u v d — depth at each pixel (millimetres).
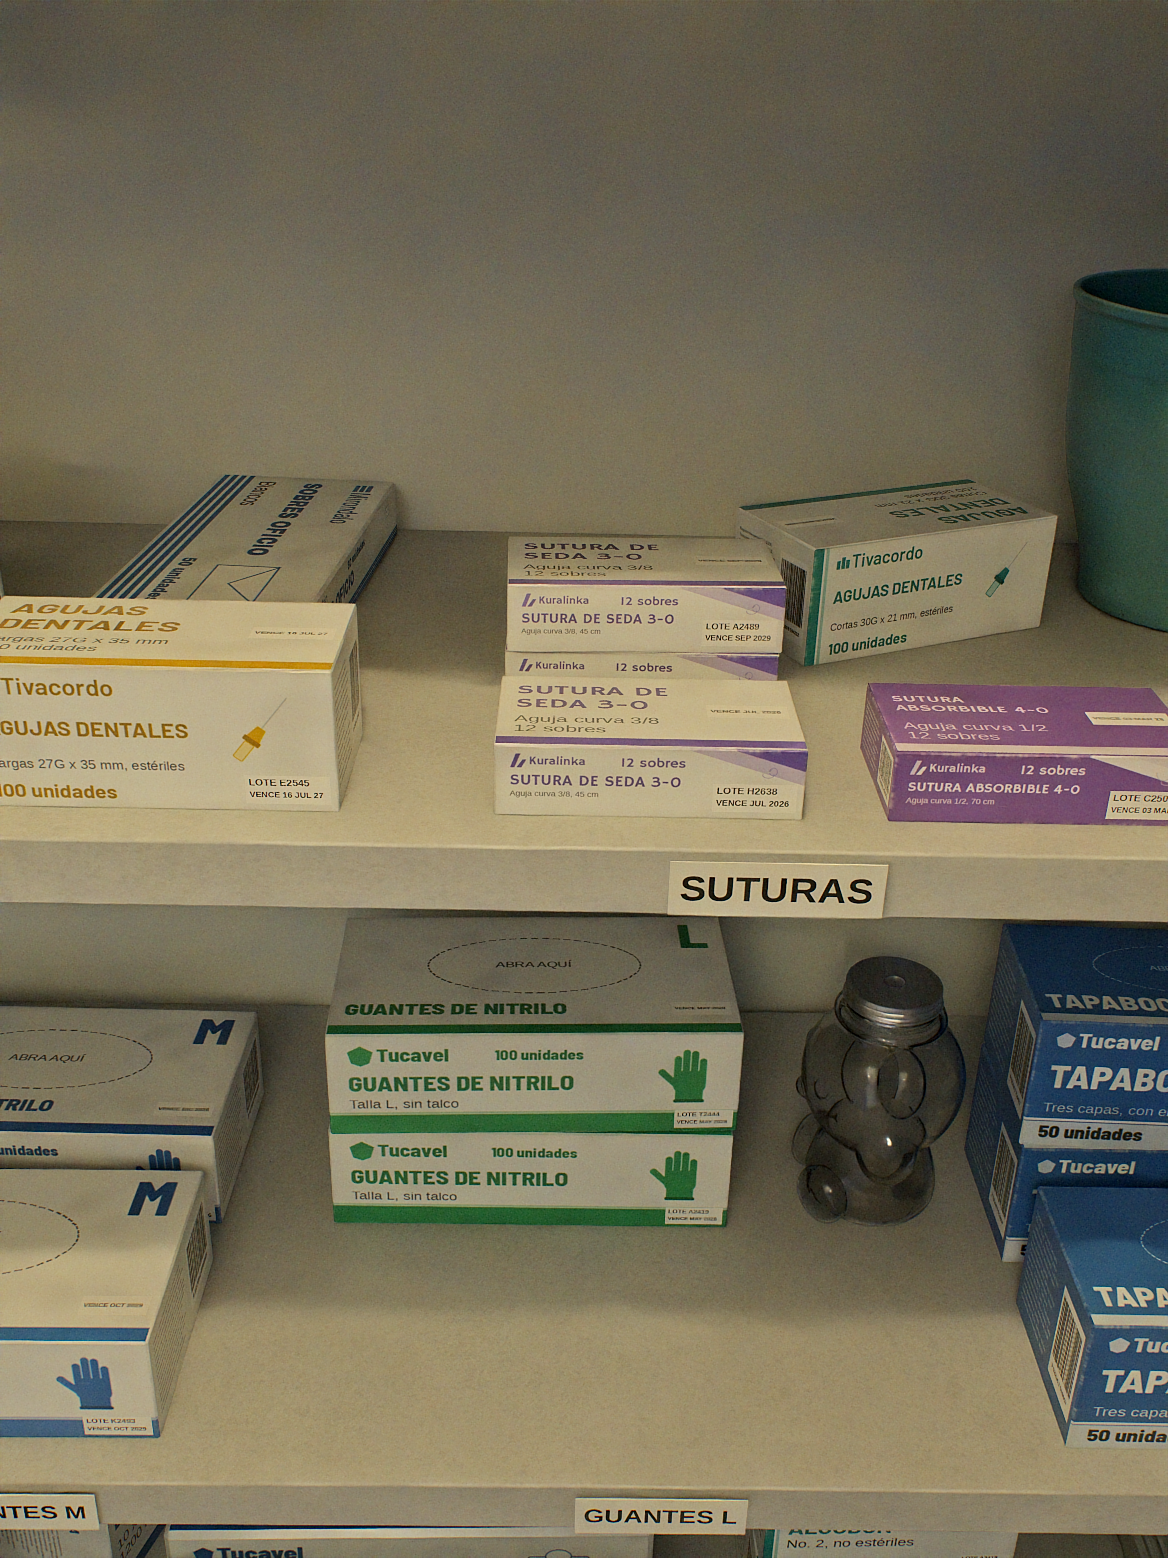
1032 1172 874
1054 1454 785
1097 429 798
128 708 600
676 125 877
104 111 872
